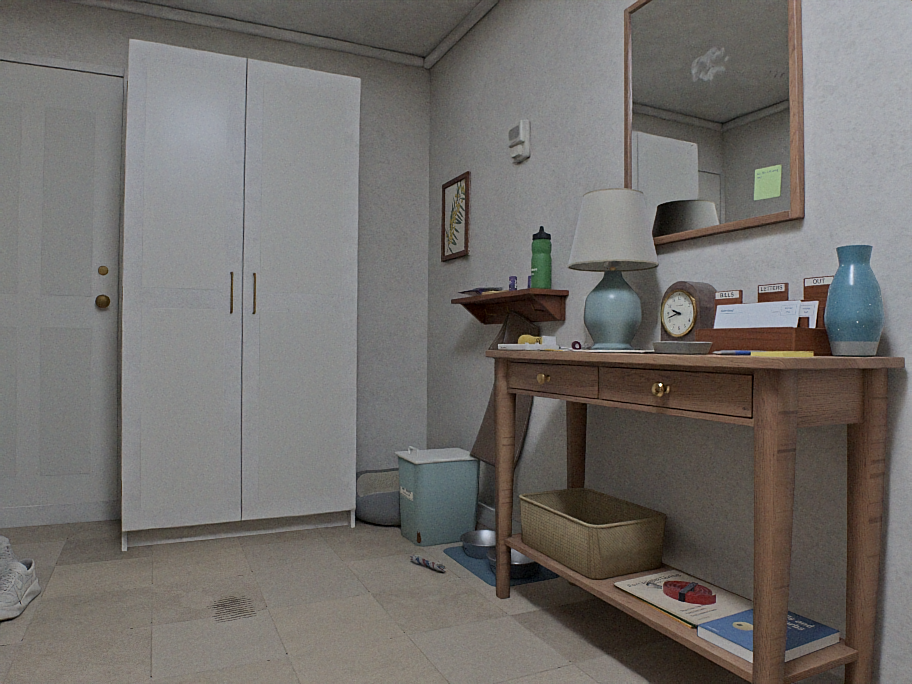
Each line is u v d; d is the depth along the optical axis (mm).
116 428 2890
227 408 2592
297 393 2710
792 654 1229
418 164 3522
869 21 1327
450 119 3295
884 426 1258
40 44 2752
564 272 2364
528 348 1910
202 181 2545
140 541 2517
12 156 2704
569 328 2333
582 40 2267
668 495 1871
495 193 2851
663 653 1673
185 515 2524
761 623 1149
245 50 3128
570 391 1718
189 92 2520
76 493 2820
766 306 1386
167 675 1526
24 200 2728
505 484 2039
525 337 2057
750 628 1320
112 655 1616
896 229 1283
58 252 2784
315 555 2450
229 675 1536
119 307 2884
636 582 1615
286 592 2075
